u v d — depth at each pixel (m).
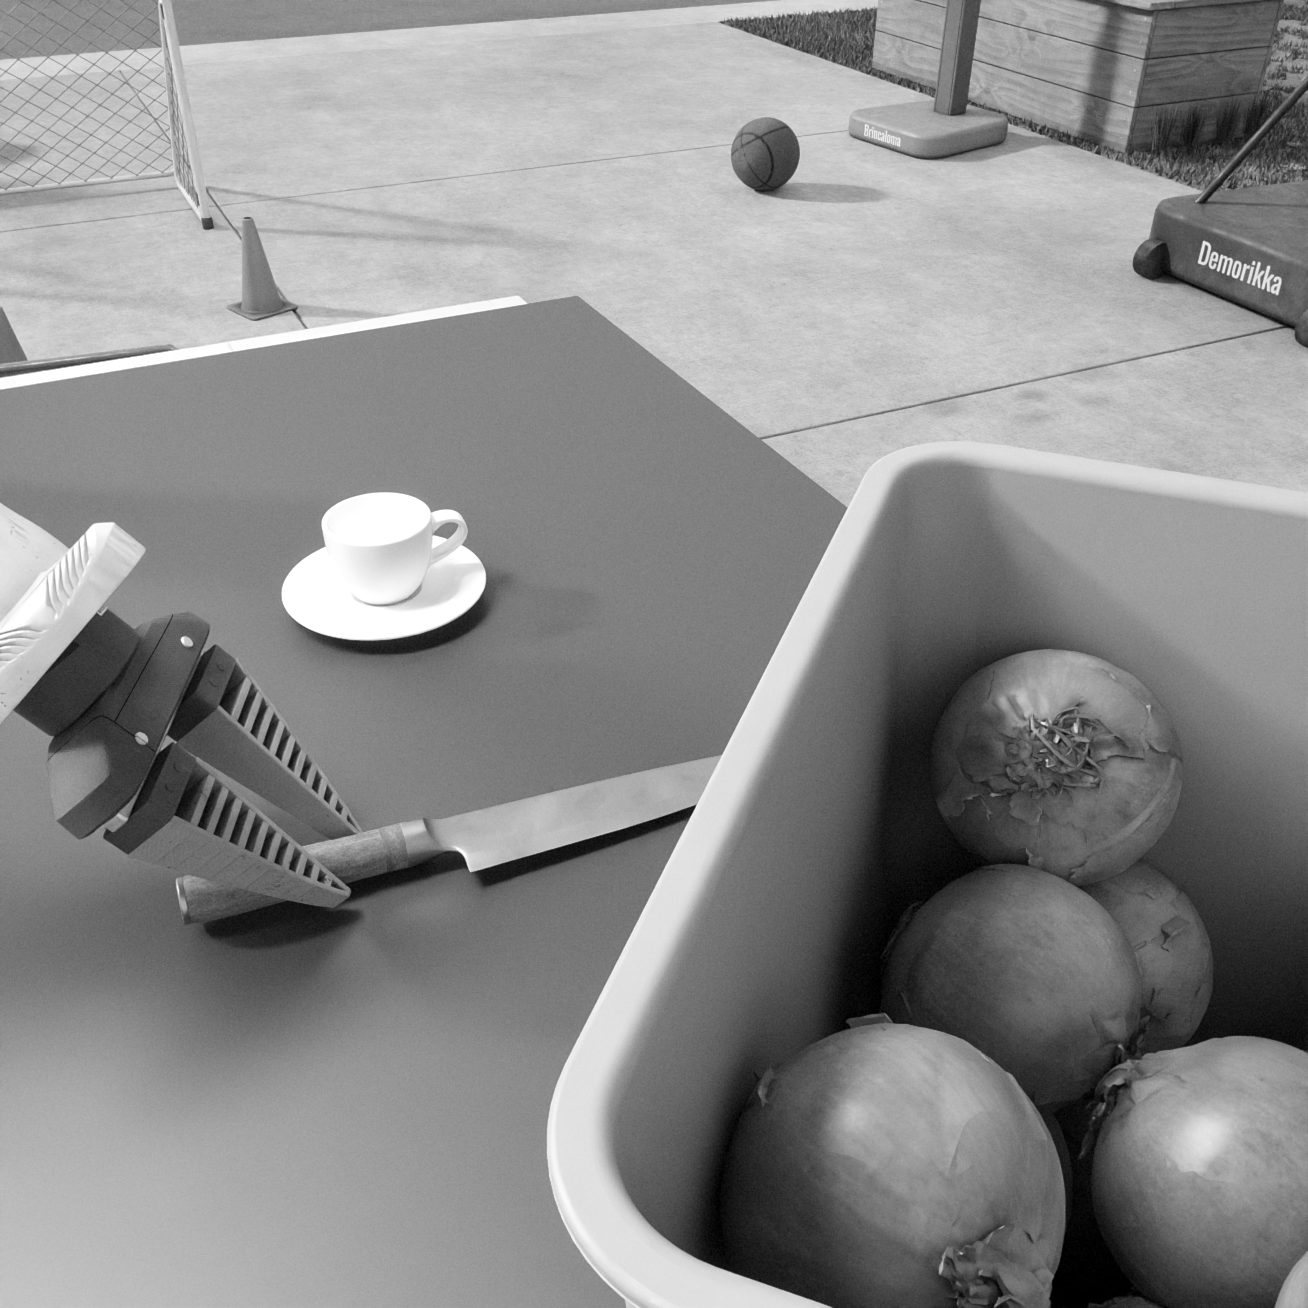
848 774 0.378
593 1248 0.194
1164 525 0.400
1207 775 0.437
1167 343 3.212
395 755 0.701
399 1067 0.537
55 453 0.990
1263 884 0.451
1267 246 3.262
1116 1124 0.340
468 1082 0.531
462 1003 0.564
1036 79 4.953
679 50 6.138
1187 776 0.440
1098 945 0.360
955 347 3.183
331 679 0.756
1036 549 0.418
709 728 0.721
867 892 0.437
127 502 0.928
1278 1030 0.479
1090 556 0.413
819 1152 0.261
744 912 0.283
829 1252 0.253
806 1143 0.263
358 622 0.787
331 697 0.742
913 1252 0.250
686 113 5.122
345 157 4.563
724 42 6.304
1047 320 3.333
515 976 0.577
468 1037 0.550
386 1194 0.490
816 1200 0.257
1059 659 0.403
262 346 1.172
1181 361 3.120
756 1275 0.267
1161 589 0.410
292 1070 0.535
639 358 1.147
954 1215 0.253
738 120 5.035
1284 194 3.595
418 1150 0.506
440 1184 0.494
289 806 0.619
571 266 3.647
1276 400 2.940
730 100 5.309
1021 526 0.415
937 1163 0.256
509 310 1.240
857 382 3.007
